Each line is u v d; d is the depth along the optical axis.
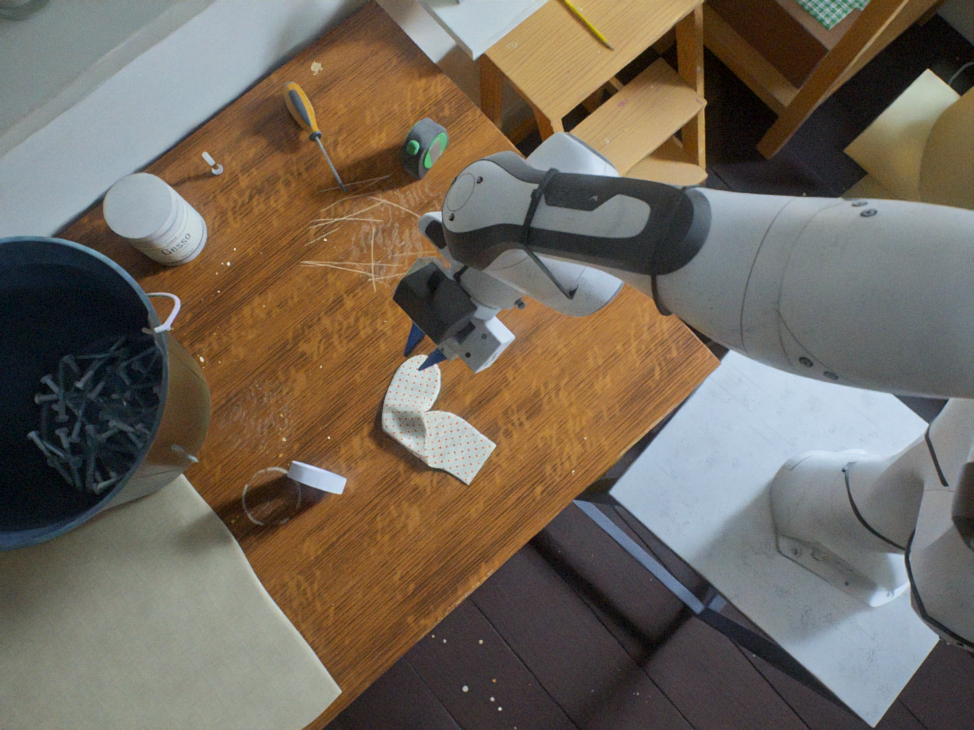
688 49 1.446
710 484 0.966
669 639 1.707
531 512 0.904
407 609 0.882
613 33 1.310
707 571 0.945
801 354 0.391
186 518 0.902
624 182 0.455
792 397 0.989
